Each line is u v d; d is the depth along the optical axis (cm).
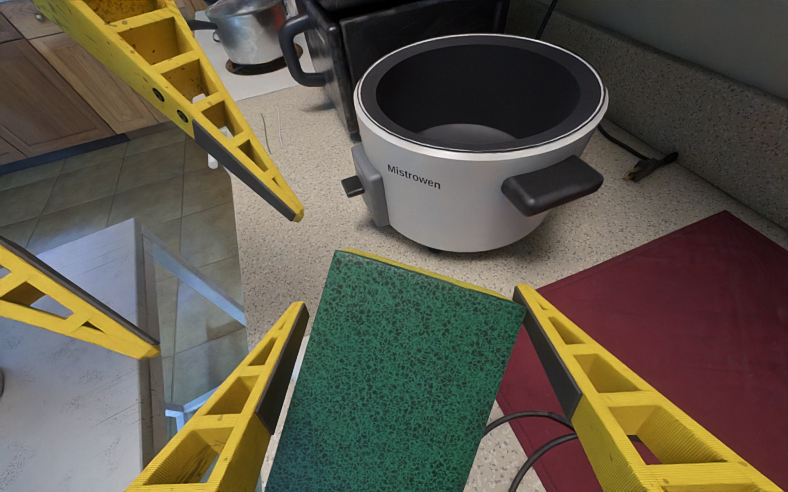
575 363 7.8
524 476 22.5
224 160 10.7
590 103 24.2
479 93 37.1
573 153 23.4
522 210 21.9
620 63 42.9
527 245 34.8
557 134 22.1
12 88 179.8
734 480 5.3
